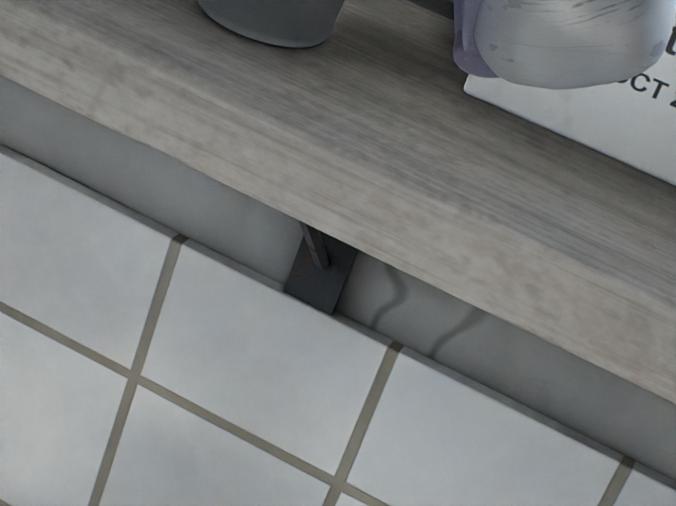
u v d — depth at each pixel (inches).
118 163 23.49
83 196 23.49
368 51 15.74
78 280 24.10
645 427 21.64
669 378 12.66
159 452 24.72
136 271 23.61
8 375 25.38
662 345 12.58
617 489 21.73
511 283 12.90
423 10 17.72
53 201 23.74
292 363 23.10
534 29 3.30
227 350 23.48
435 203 12.93
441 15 17.78
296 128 13.26
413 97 14.93
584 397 21.84
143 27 14.20
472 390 22.07
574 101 15.14
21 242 24.27
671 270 13.16
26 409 25.49
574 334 12.85
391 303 22.51
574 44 3.34
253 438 23.89
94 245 23.74
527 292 12.88
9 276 24.61
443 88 15.47
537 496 22.28
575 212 13.63
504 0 3.25
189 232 23.44
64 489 25.81
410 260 13.20
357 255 22.44
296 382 23.20
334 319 22.57
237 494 24.41
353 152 13.17
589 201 13.99
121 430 24.86
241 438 23.98
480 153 14.16
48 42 13.83
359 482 23.41
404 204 13.03
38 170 23.70
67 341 24.63
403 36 16.58
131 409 24.63
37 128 23.84
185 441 24.43
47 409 25.31
